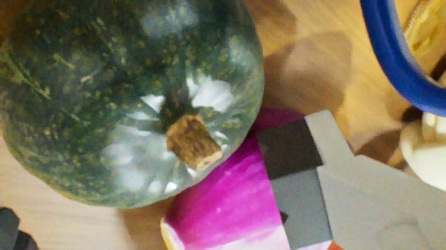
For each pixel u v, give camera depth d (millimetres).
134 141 119
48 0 115
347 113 267
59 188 128
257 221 168
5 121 119
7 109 117
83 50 109
